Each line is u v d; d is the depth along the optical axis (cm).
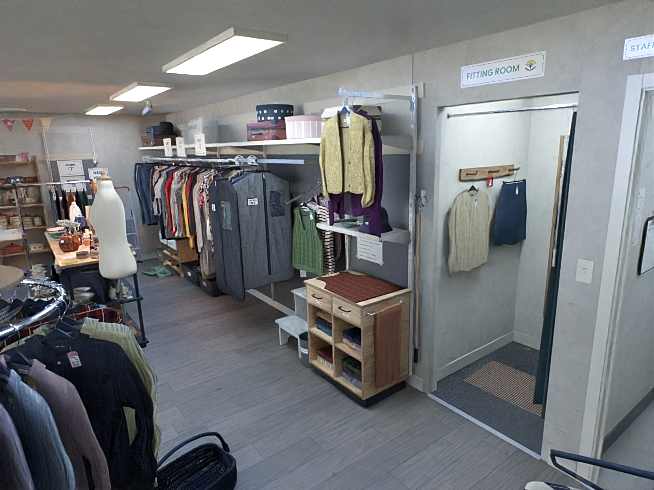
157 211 569.3
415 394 313.5
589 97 196.7
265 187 375.0
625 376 253.9
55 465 118.6
